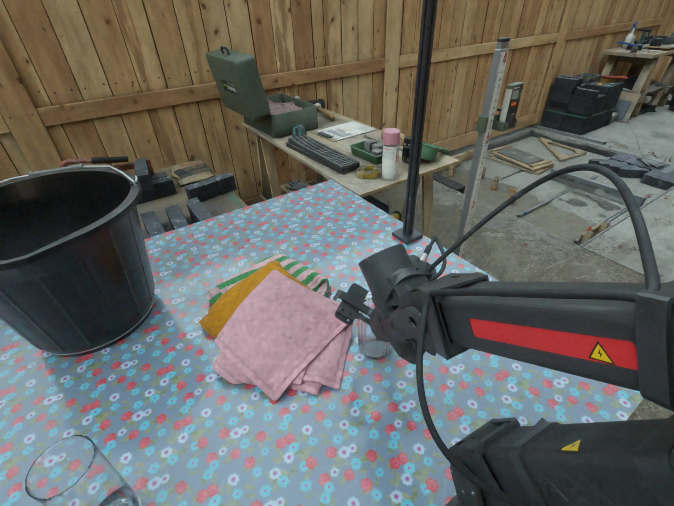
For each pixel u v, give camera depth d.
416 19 2.772
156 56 1.966
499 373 0.620
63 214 0.759
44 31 1.682
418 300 0.350
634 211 0.219
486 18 3.162
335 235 0.988
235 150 2.466
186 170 2.049
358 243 0.953
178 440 0.543
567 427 0.290
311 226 1.030
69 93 1.837
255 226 1.040
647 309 0.173
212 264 0.898
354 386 0.608
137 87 1.986
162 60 1.991
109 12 1.776
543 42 3.732
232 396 0.600
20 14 1.614
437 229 2.611
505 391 0.592
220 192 1.819
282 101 2.389
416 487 0.482
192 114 2.206
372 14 2.551
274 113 2.183
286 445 0.532
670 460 0.189
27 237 0.728
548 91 4.208
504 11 3.242
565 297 0.205
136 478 0.502
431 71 3.101
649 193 3.130
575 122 4.090
